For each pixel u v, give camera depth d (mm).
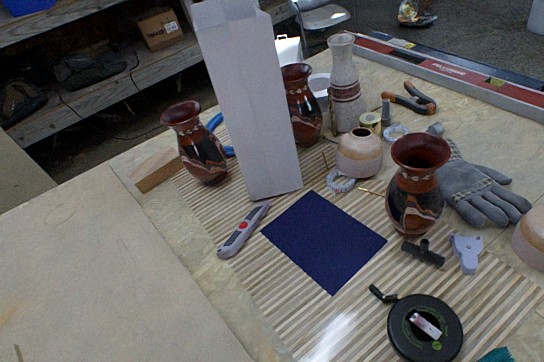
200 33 447
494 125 744
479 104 803
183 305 551
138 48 2898
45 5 2038
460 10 3453
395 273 540
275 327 512
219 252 595
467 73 849
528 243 493
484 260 531
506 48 2801
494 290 496
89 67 2392
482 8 3400
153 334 525
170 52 2714
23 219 769
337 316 508
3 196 2326
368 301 516
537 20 2819
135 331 534
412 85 865
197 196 741
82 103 2451
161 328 530
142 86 2668
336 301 524
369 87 934
